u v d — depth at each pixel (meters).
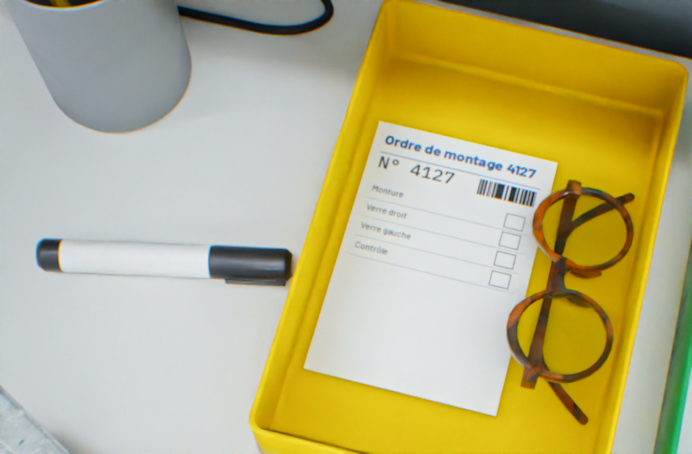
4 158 0.558
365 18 0.589
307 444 0.470
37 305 0.534
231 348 0.530
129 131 0.564
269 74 0.577
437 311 0.533
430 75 0.576
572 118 0.570
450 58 0.573
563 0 0.593
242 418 0.519
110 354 0.527
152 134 0.564
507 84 0.575
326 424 0.516
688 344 0.491
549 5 0.600
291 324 0.503
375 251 0.542
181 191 0.555
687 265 0.543
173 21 0.524
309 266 0.512
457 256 0.542
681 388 0.483
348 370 0.523
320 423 0.517
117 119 0.549
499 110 0.570
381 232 0.545
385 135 0.561
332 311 0.531
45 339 0.529
